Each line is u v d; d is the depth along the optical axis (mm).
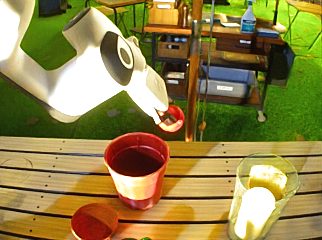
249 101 2270
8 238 645
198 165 895
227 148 959
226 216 736
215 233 693
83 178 842
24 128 2258
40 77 440
